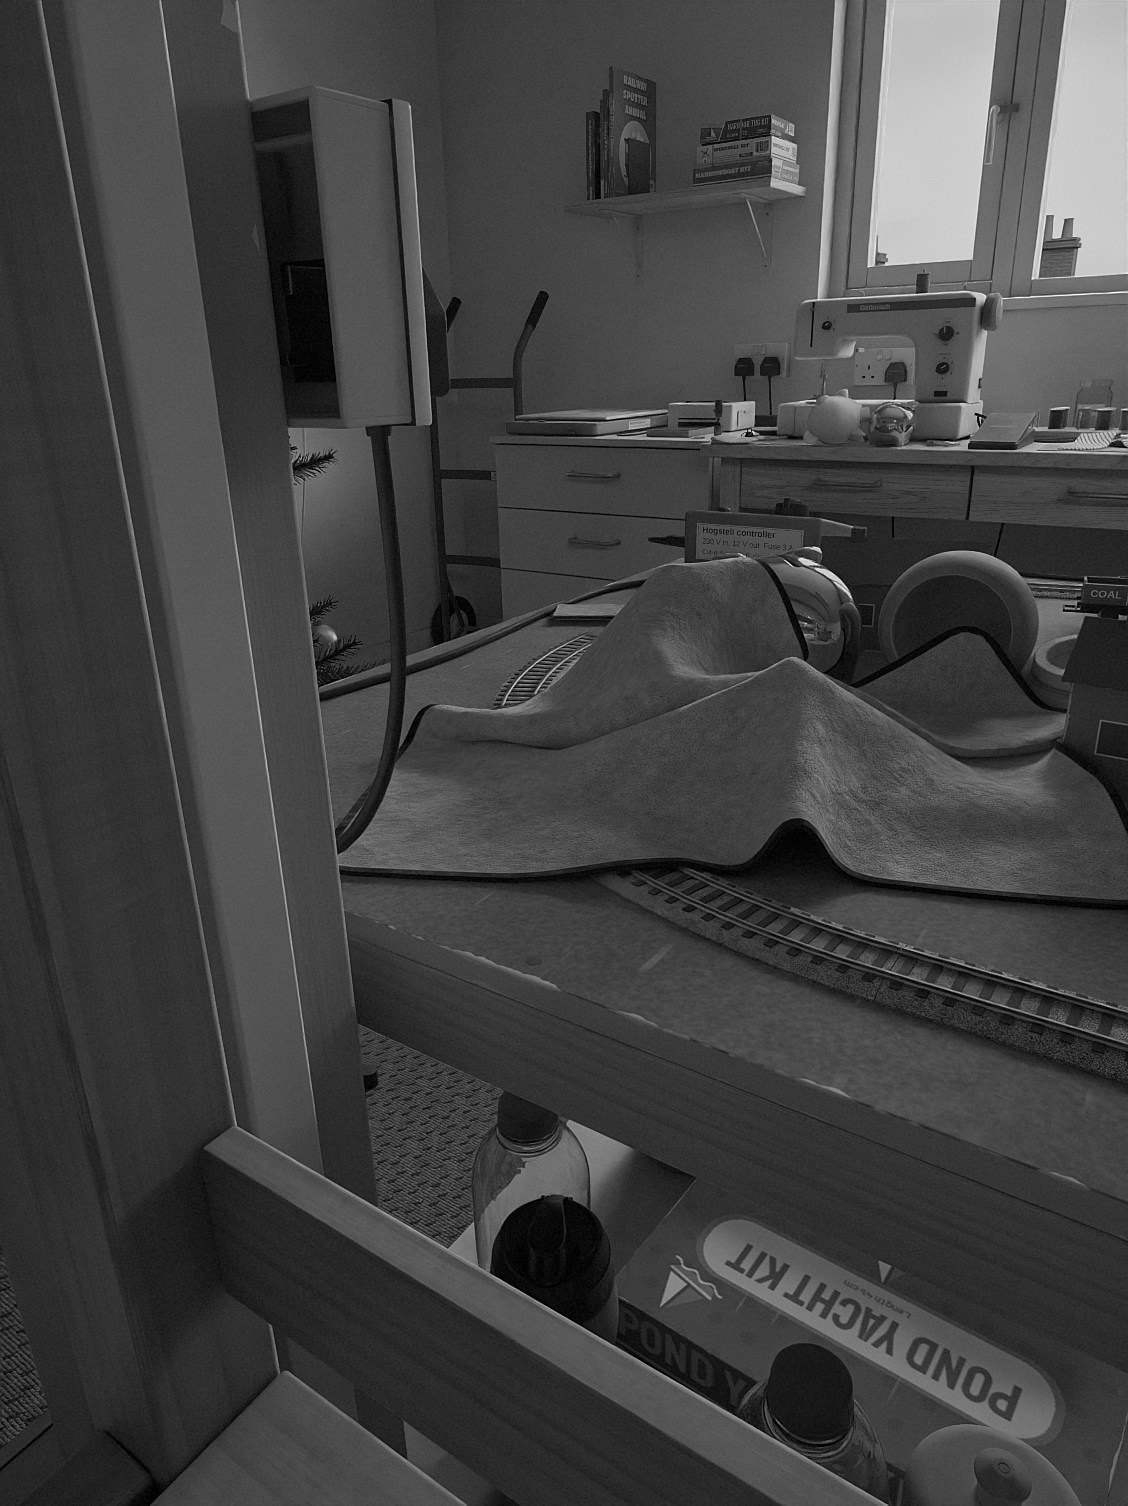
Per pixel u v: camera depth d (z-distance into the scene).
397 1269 0.181
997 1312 0.293
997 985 0.342
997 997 0.336
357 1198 0.196
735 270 2.683
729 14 2.498
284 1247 0.200
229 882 0.290
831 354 2.192
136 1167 0.199
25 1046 0.192
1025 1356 0.680
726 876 0.427
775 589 0.598
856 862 0.423
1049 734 0.533
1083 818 0.444
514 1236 0.582
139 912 0.189
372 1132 1.309
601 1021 0.346
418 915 0.404
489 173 3.002
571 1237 0.574
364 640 3.168
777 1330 0.703
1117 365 2.269
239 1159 0.207
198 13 0.253
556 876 0.423
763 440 2.234
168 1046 0.200
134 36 0.225
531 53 2.816
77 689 0.171
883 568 0.719
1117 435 1.913
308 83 2.634
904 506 2.056
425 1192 1.212
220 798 0.282
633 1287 0.739
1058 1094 0.297
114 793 0.180
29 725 0.165
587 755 0.500
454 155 3.050
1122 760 0.480
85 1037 0.184
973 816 0.452
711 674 0.553
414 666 0.715
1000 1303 0.291
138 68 0.227
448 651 0.746
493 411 3.255
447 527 3.393
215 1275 0.222
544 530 2.631
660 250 2.781
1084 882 0.408
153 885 0.191
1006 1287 0.289
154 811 0.188
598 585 2.589
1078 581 0.932
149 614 0.263
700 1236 0.780
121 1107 0.194
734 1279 0.743
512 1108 0.640
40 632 0.164
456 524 3.428
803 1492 0.143
